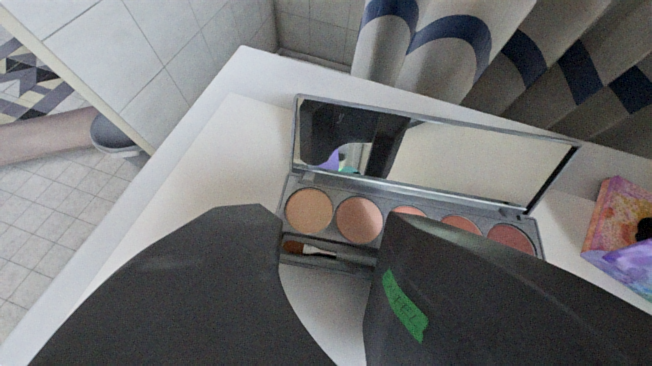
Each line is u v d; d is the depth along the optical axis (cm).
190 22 75.6
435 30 24.8
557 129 29.7
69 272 11.7
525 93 29.1
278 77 18.6
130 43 60.3
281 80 18.4
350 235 12.2
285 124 16.3
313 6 114.6
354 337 11.1
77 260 12.0
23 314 81.2
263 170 14.7
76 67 51.3
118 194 101.9
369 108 11.6
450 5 23.0
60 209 97.7
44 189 101.0
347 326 11.2
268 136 15.8
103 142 91.0
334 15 115.1
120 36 57.6
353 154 13.1
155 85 70.7
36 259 88.9
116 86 60.3
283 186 13.1
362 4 107.1
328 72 19.1
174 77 76.3
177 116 82.4
